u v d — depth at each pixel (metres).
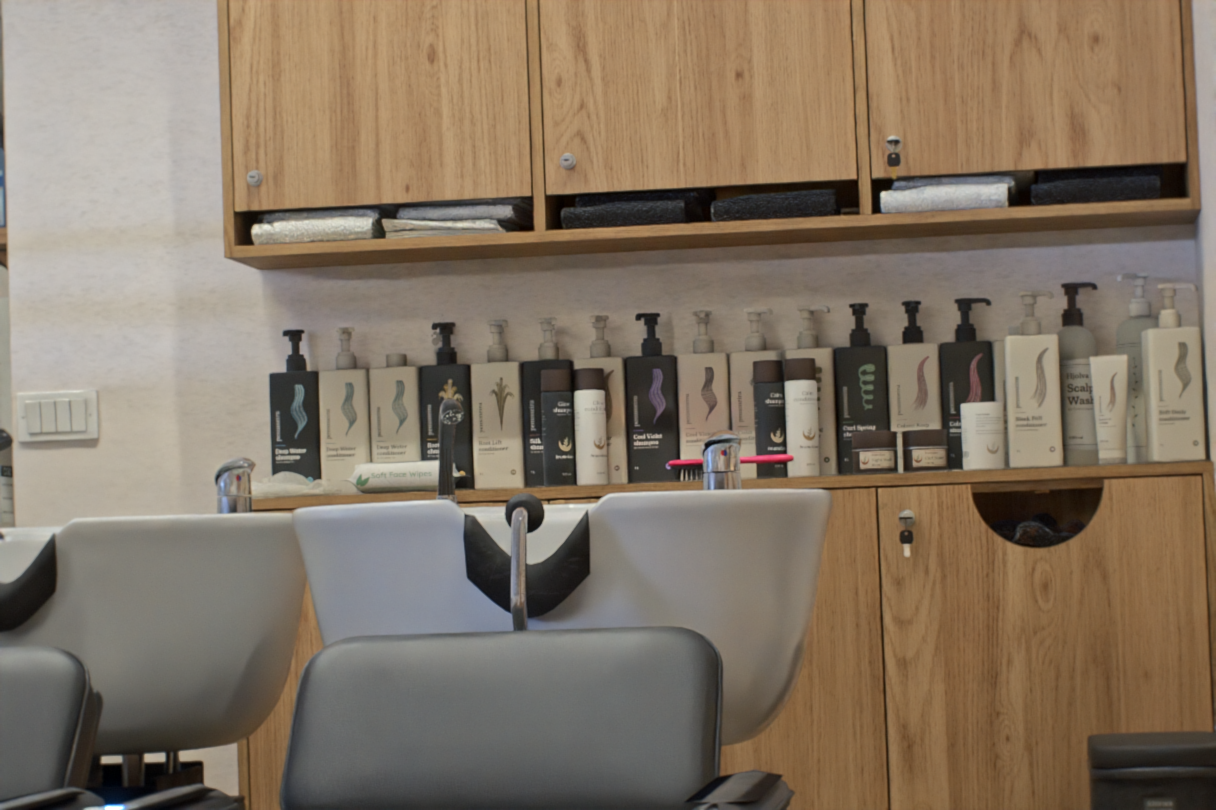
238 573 3.879
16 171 5.249
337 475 5.075
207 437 5.180
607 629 3.312
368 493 5.006
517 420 5.038
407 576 3.524
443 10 4.930
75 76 5.243
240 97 4.969
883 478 4.790
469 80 4.919
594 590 3.478
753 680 3.564
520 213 4.980
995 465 4.848
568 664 3.265
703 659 3.261
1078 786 4.726
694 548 3.493
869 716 4.775
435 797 3.168
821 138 4.837
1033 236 5.007
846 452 4.961
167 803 2.889
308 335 5.165
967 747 4.752
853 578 4.789
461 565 3.496
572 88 4.895
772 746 4.793
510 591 3.458
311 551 3.640
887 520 4.786
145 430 5.196
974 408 4.854
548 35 4.905
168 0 5.227
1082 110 4.783
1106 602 4.734
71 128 5.240
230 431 5.176
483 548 3.467
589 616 3.480
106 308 5.216
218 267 5.192
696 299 5.078
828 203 4.840
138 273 5.211
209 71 5.211
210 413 5.182
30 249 5.239
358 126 4.940
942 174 4.811
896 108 4.823
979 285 5.015
